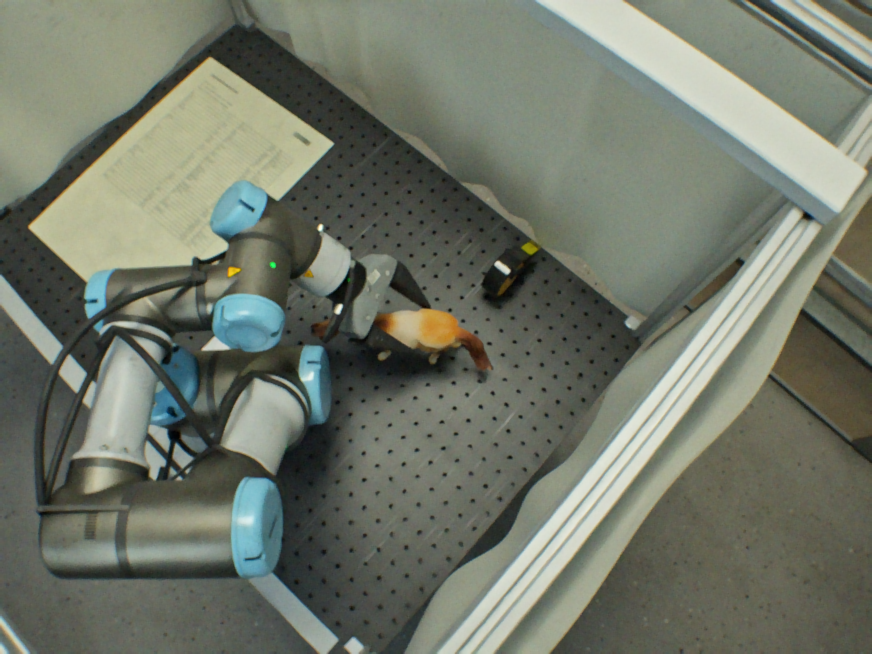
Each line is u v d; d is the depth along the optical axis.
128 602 1.547
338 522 0.802
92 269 0.907
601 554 0.294
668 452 0.337
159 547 0.419
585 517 0.275
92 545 0.418
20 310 0.890
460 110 0.795
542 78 0.653
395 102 0.919
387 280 0.698
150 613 1.540
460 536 0.798
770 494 1.642
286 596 0.776
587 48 0.346
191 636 1.525
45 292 0.895
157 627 1.530
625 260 0.806
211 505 0.430
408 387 0.857
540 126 0.724
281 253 0.568
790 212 0.322
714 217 0.624
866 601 1.555
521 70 0.656
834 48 0.362
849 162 0.313
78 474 0.446
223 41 1.037
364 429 0.839
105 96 0.941
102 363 0.506
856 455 1.674
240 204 0.565
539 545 0.271
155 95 1.002
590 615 1.550
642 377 0.656
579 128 0.650
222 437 0.526
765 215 0.522
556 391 0.856
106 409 0.479
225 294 0.527
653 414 0.293
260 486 0.447
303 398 0.619
